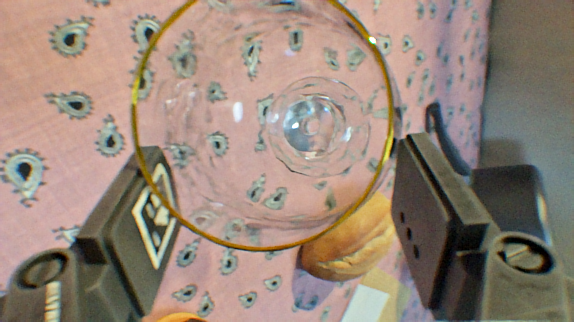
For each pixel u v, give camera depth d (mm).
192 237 331
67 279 66
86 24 227
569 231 810
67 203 248
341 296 567
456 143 742
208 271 356
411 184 92
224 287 378
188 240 329
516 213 566
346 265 420
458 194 75
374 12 432
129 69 253
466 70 678
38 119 223
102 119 250
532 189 572
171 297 333
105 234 75
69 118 235
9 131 214
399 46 491
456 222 71
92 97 241
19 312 60
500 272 61
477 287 67
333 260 422
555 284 58
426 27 529
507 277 60
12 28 202
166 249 104
